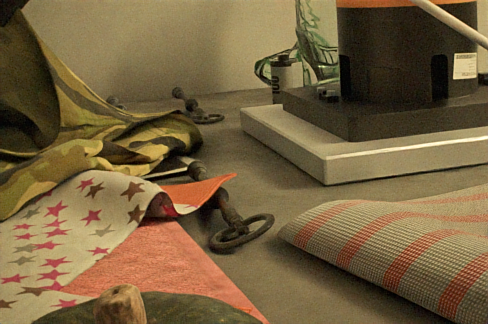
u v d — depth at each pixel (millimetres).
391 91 512
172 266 324
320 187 446
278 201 423
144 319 144
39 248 346
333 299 293
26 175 390
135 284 307
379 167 453
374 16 506
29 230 372
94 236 359
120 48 805
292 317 280
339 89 584
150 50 818
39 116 478
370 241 310
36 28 770
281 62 696
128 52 809
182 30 828
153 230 372
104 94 807
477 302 255
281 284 310
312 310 285
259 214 366
